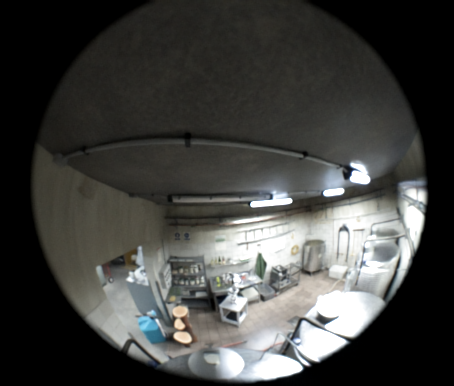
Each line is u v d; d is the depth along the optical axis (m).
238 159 0.467
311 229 3.691
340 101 0.136
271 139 0.332
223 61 0.110
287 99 0.180
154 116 0.200
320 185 1.234
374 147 0.247
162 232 2.222
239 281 1.696
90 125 0.124
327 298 0.406
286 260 3.100
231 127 0.278
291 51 0.075
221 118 0.244
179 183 0.758
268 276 2.808
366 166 0.524
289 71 0.115
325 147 0.352
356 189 1.993
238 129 0.287
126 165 0.397
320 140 0.311
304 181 0.932
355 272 0.689
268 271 2.859
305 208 3.854
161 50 0.067
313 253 2.657
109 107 0.120
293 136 0.309
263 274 2.782
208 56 0.098
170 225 2.399
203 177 0.668
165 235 2.414
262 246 3.047
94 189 0.472
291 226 3.481
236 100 0.194
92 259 0.278
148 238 1.454
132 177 0.553
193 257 2.445
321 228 3.218
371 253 0.566
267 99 0.188
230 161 0.482
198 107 0.204
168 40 0.054
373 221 1.244
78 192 0.292
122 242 0.763
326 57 0.057
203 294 2.046
